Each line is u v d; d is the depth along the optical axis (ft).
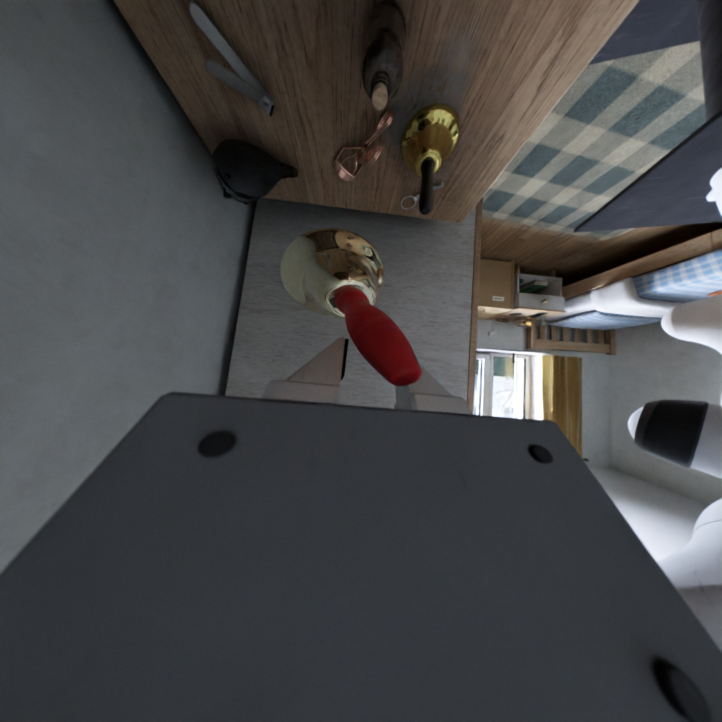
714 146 0.965
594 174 2.958
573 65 0.664
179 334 1.021
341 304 0.458
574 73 0.681
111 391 0.749
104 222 0.676
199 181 1.044
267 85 0.753
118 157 0.696
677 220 1.410
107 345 0.721
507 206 3.600
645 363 5.926
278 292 1.457
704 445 0.637
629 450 6.064
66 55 0.556
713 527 0.494
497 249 4.863
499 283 5.145
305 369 0.272
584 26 0.590
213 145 0.974
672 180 1.137
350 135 0.900
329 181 1.130
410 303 1.550
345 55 0.670
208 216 1.130
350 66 0.694
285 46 0.658
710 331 1.009
